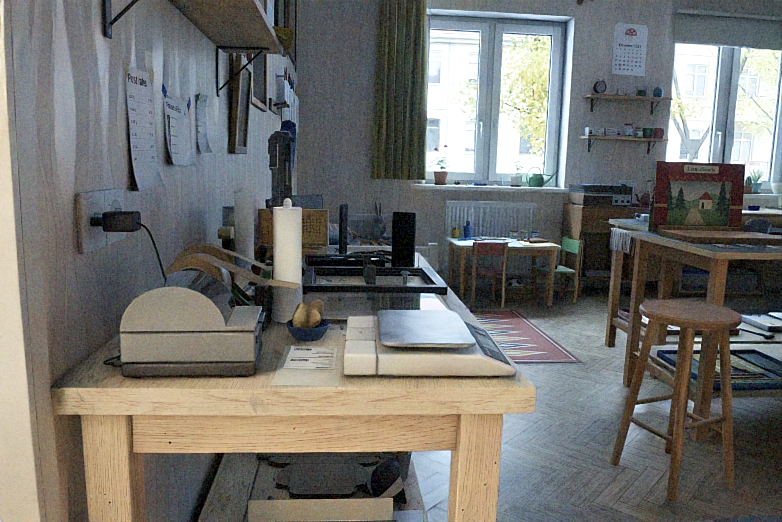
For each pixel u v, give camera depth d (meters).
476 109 5.261
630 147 5.215
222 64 1.813
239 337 0.776
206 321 0.769
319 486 1.566
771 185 5.467
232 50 1.774
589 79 5.093
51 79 0.736
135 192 1.058
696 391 2.346
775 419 2.573
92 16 0.854
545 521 1.798
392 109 4.825
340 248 1.808
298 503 1.124
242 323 0.790
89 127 0.855
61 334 0.776
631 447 2.295
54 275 0.755
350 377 0.803
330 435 0.813
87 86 0.844
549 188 5.173
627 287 5.405
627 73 5.096
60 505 0.746
